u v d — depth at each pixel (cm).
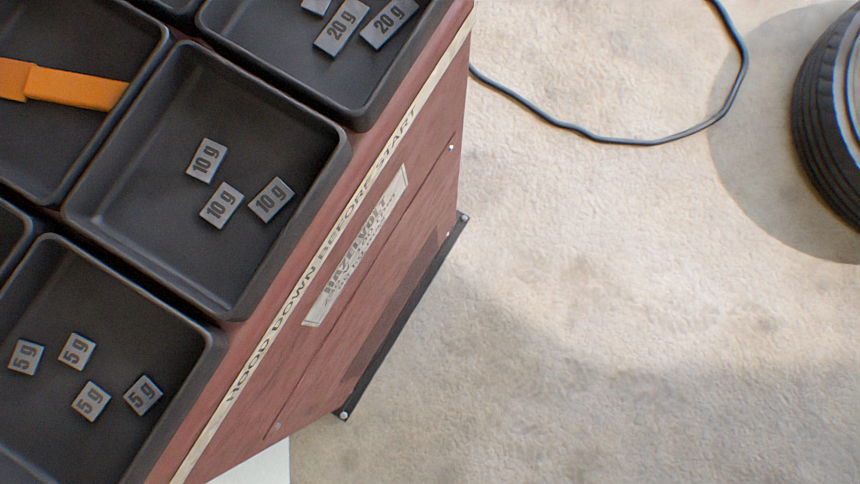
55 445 37.6
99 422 37.7
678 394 118.1
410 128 47.2
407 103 42.6
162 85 38.8
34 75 40.6
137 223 39.6
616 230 123.6
